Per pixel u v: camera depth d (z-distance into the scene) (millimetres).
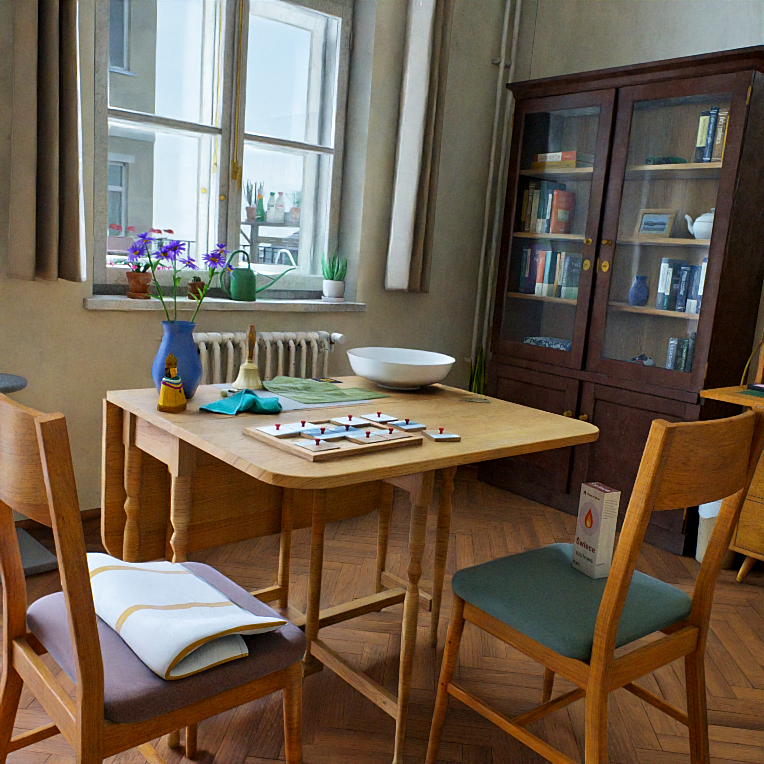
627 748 1814
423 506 1538
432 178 3557
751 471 1463
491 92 3973
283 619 1357
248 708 1854
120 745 1120
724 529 1500
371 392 1972
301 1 3311
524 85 3481
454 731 1826
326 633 2239
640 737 1861
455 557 2875
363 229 3597
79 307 2818
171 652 1143
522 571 1629
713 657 2277
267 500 2108
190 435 1443
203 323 3152
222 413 1620
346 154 3640
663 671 2175
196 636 1165
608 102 3193
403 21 3530
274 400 1670
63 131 2591
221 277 3186
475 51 3850
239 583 2520
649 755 1795
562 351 3437
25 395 2752
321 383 1960
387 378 1982
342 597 2475
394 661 2115
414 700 1939
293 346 3276
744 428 1390
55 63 2413
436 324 4020
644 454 1251
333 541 2939
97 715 1081
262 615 1358
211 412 1621
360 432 1490
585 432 1712
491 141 4038
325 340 3401
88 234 2792
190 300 3060
